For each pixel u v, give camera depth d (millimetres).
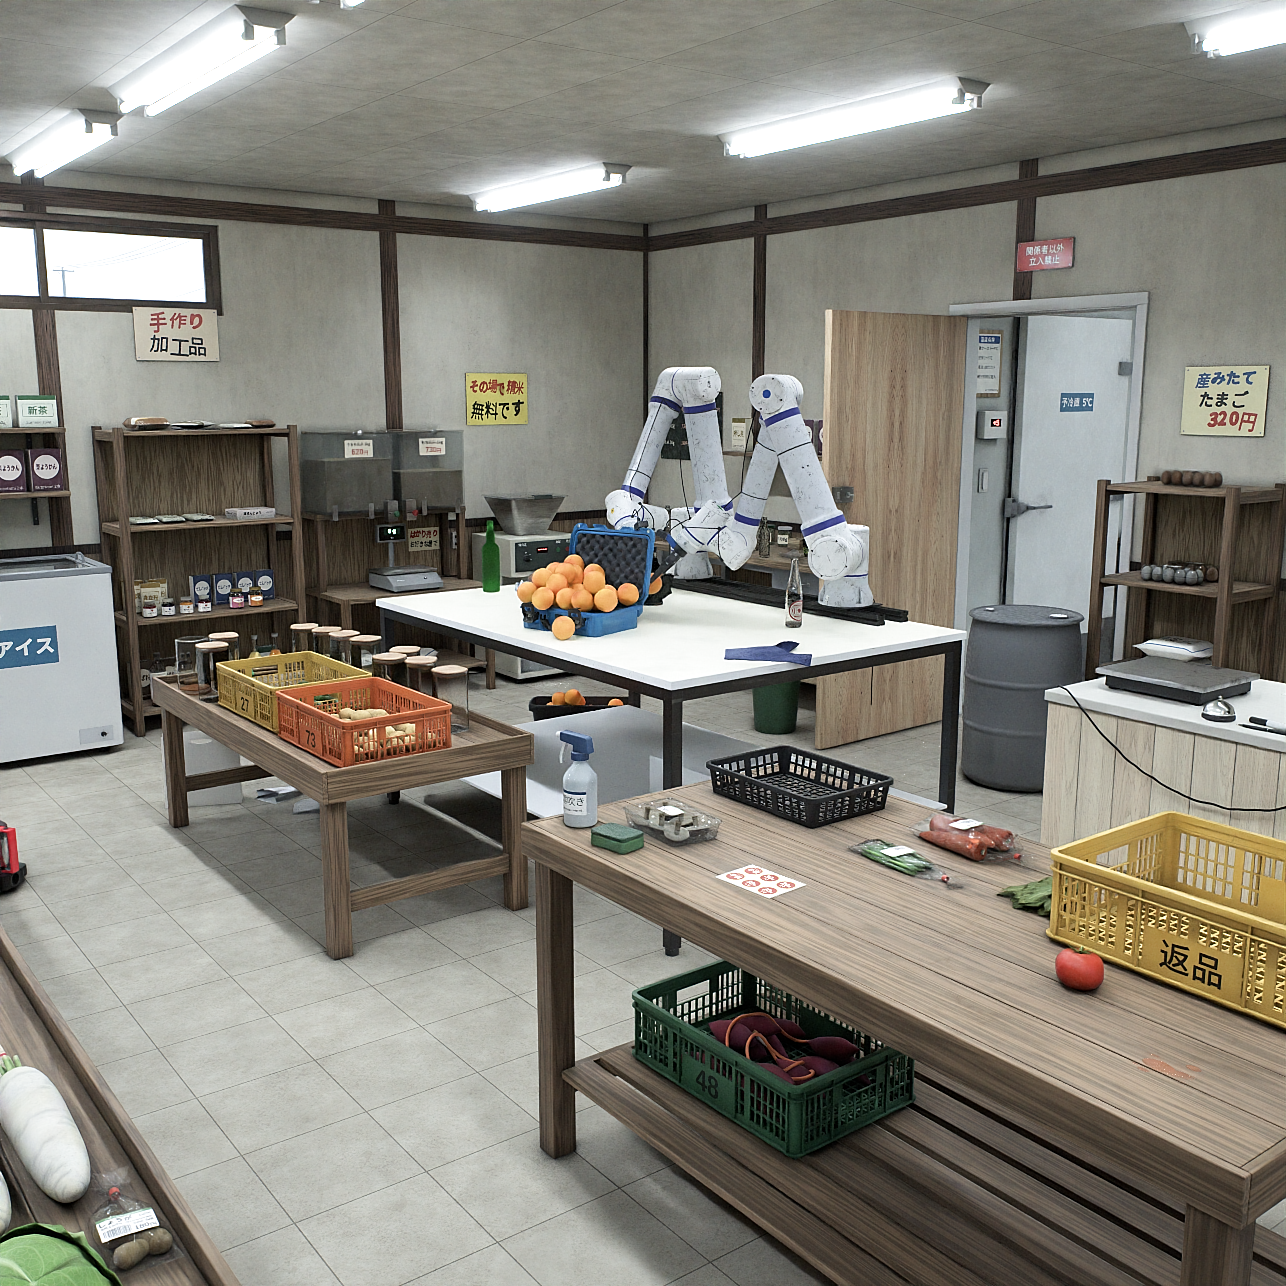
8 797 5459
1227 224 5264
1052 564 7190
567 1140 2891
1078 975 1981
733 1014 3073
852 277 6909
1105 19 3714
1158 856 2371
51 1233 1306
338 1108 3085
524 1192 2760
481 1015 3543
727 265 7683
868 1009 1997
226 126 5186
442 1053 3340
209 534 6857
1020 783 5459
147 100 4517
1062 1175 2464
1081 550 7332
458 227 7455
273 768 4058
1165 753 3551
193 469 6757
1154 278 5542
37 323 6222
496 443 7820
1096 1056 1803
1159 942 2014
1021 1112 1780
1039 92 4622
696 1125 2641
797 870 2504
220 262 6700
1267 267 5155
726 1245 2587
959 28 3803
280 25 3633
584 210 7614
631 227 8167
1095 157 5699
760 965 2194
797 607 4550
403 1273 2507
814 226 7081
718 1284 2474
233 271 6740
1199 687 3591
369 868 4638
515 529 7556
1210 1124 1636
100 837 4966
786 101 4758
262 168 6162
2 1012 2023
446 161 5984
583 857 2600
